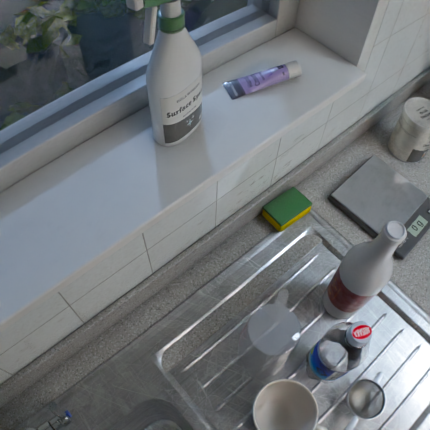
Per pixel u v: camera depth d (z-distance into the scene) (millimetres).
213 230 804
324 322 773
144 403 693
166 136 617
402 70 957
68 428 655
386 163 979
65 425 610
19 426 650
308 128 796
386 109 1031
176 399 689
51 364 690
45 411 667
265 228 877
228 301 790
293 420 667
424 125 883
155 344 740
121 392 692
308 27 795
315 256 845
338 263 840
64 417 602
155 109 576
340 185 922
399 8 711
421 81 1094
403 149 956
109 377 706
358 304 695
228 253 845
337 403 690
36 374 675
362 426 670
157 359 726
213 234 799
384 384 709
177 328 757
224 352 741
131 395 690
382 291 801
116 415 671
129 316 770
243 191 786
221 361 732
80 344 716
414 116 897
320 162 943
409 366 726
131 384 701
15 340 580
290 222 861
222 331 762
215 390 705
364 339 535
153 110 581
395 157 990
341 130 937
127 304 738
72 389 690
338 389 706
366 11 670
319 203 913
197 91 597
